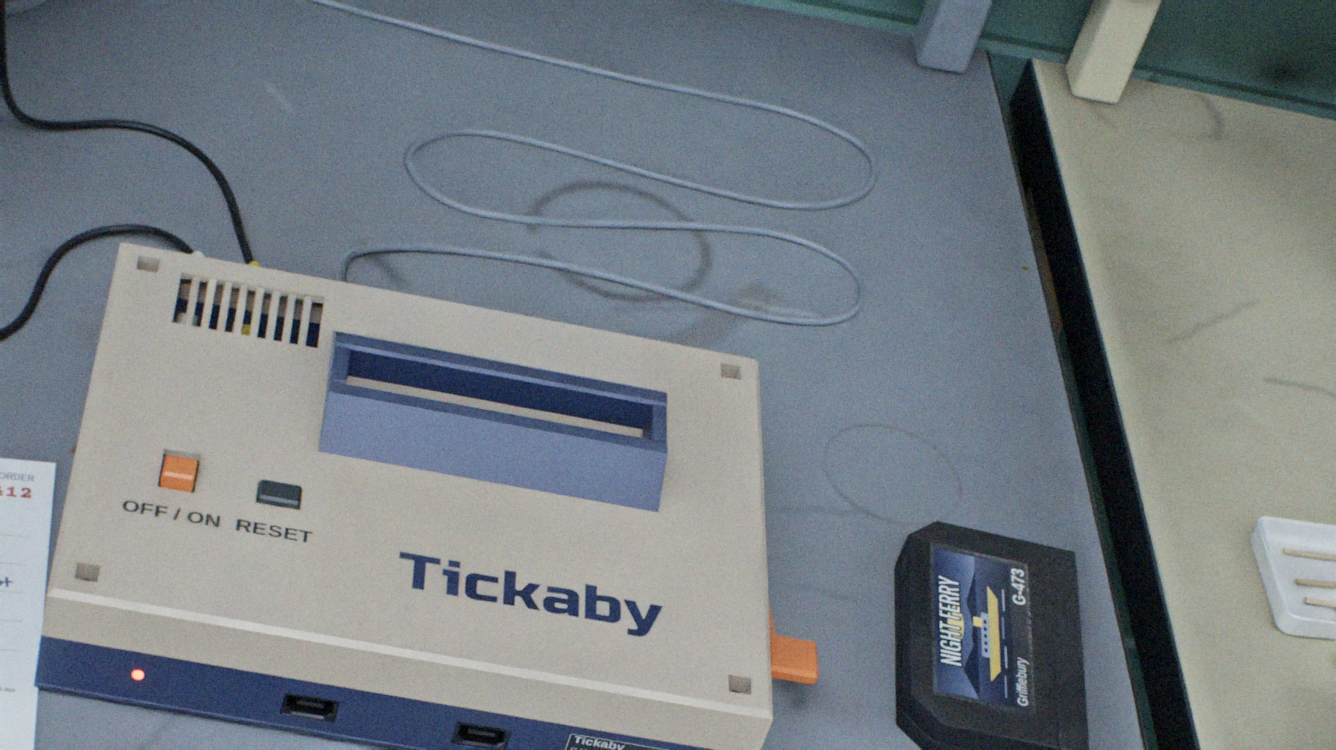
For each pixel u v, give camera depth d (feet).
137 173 4.001
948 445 4.022
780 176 4.358
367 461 3.466
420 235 4.055
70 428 3.628
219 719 3.364
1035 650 3.693
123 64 4.164
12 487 3.527
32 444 3.592
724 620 3.430
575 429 3.525
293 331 3.732
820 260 4.239
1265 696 3.833
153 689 3.313
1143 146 4.669
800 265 4.219
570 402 3.593
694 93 4.440
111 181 3.976
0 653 3.344
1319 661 3.909
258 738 3.359
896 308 4.205
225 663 3.282
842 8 4.713
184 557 3.287
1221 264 4.494
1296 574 4.010
